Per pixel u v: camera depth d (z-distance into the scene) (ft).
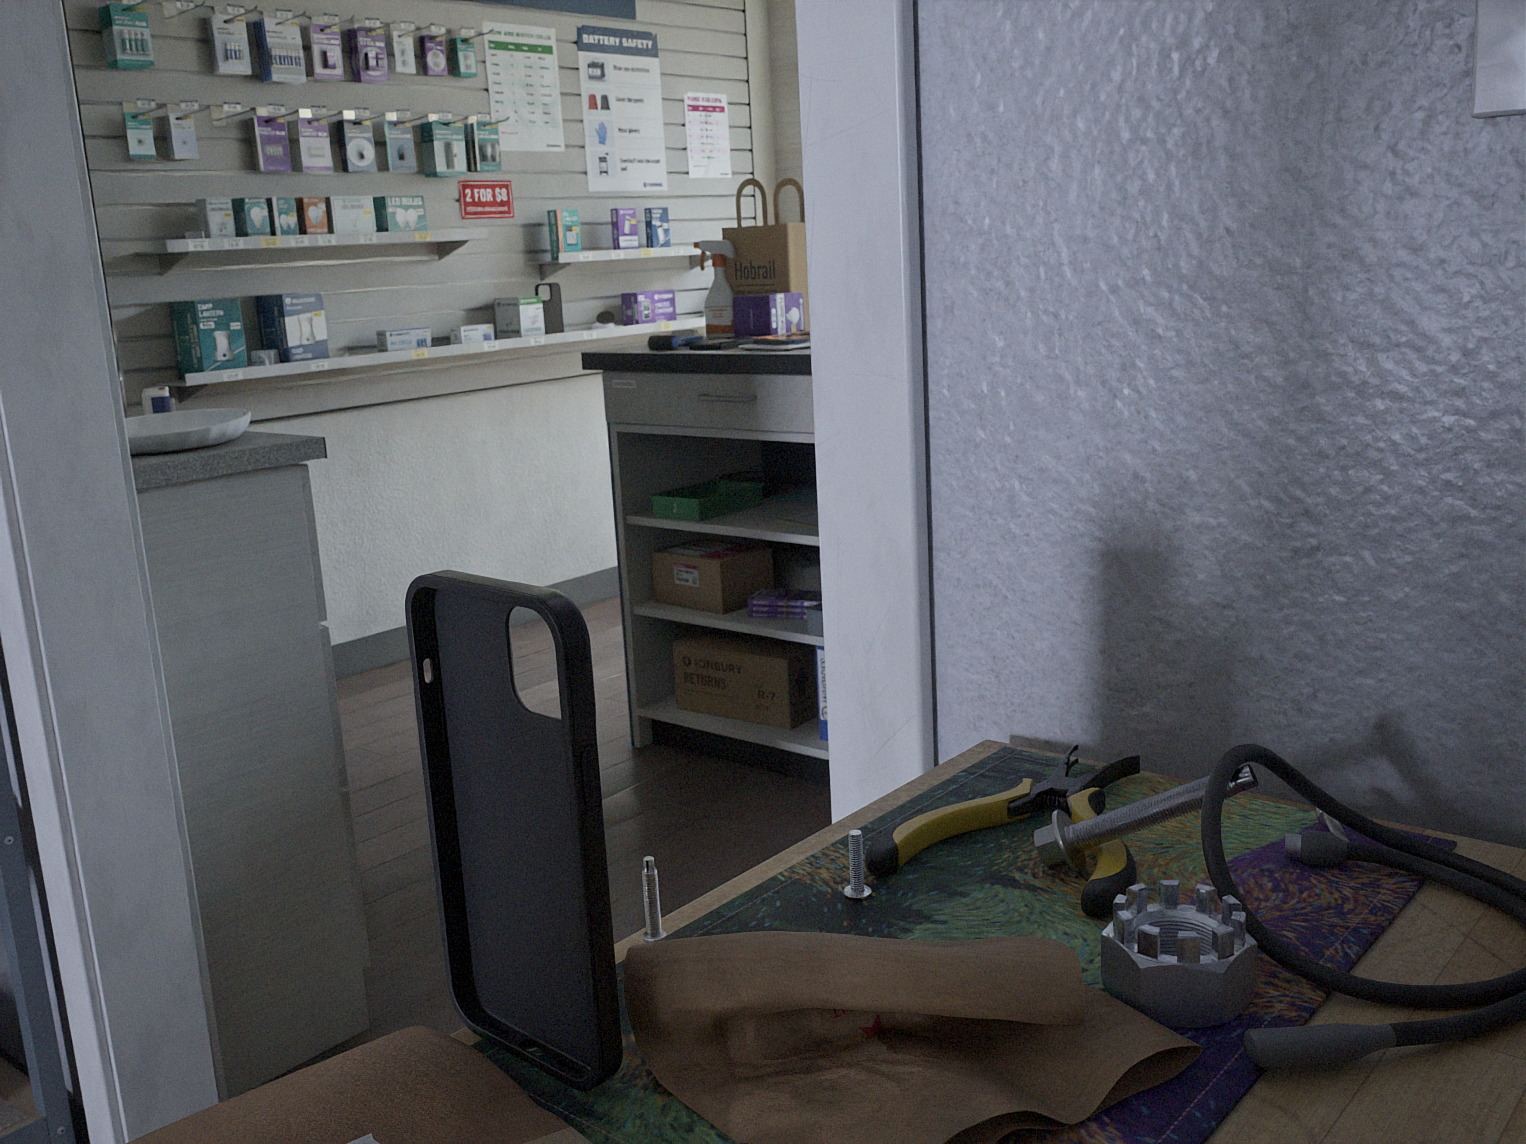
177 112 11.453
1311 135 2.067
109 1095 5.702
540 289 14.518
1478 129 1.928
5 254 5.062
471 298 13.869
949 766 2.439
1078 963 1.528
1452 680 2.095
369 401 13.107
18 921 5.680
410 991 7.496
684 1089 1.525
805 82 2.550
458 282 13.772
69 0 10.740
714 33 16.066
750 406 9.468
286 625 6.555
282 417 12.438
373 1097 1.484
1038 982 1.499
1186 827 2.123
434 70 13.144
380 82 12.890
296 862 6.724
